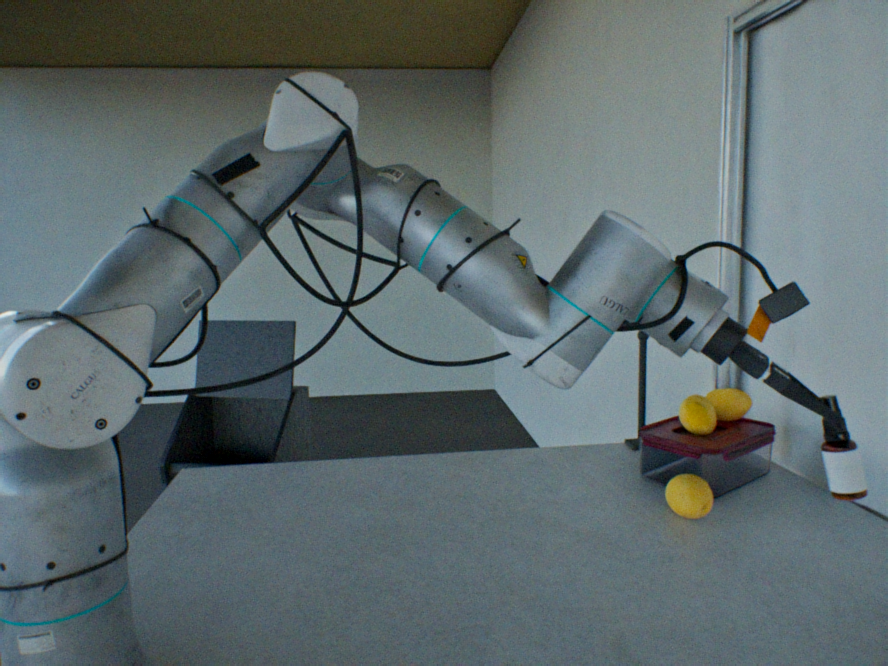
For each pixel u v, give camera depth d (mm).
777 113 1382
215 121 5550
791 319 1354
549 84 3765
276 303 5788
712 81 1921
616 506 1190
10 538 629
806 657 750
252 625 837
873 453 1147
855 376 1174
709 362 1995
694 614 841
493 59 5461
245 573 973
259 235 725
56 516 635
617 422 2821
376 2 4136
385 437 4614
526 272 774
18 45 4831
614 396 2848
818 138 1259
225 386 733
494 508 1193
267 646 792
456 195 5821
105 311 606
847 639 782
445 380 6021
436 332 5957
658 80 2293
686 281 794
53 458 648
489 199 5853
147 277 631
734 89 1458
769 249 1425
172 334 665
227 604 888
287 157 725
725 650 766
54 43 4803
